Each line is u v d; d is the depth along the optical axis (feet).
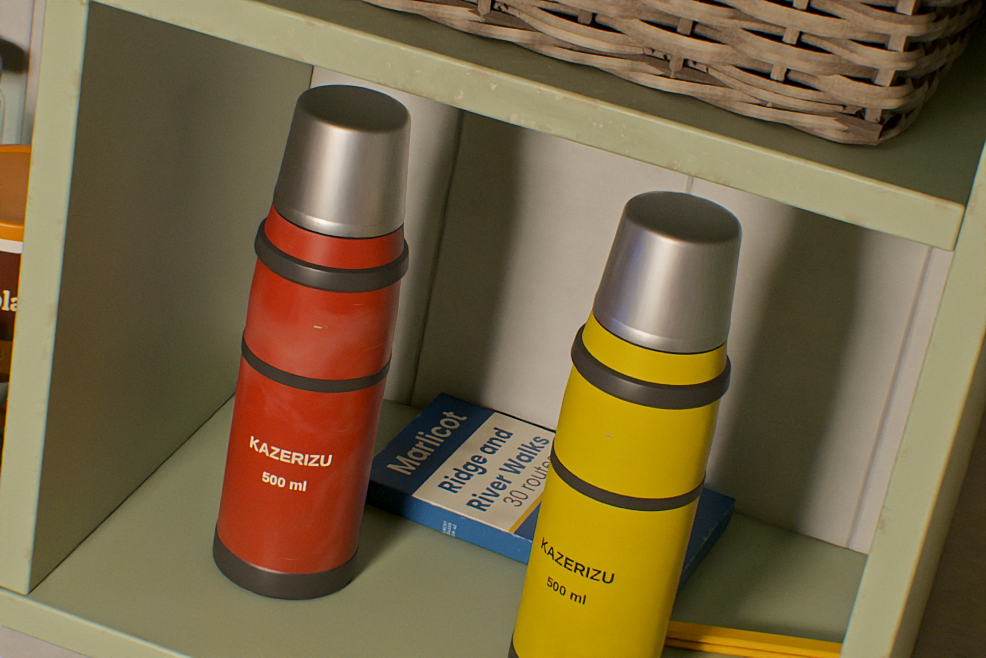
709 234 3.442
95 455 3.898
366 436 3.830
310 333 3.691
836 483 4.314
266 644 3.796
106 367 3.830
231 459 3.870
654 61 3.220
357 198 3.615
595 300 3.549
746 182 3.134
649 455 3.540
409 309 4.468
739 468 4.366
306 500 3.823
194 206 3.987
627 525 3.593
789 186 3.117
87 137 3.498
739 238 3.473
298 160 3.623
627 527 3.595
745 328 4.259
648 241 3.437
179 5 3.310
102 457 3.929
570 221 4.292
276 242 3.679
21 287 3.580
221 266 4.195
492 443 4.364
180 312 4.072
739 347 4.276
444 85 3.224
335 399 3.748
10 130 4.607
